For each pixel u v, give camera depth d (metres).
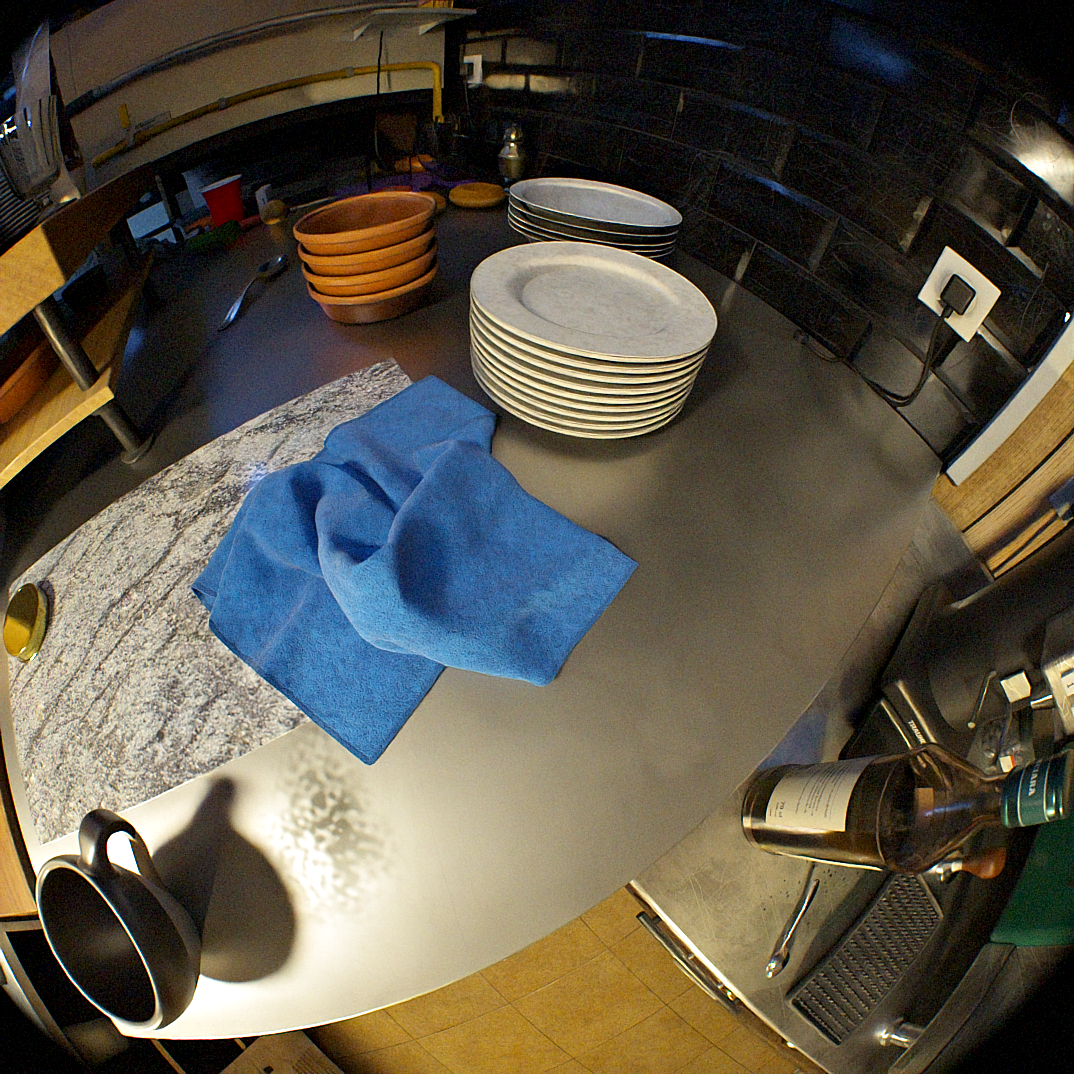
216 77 0.368
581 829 0.182
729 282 0.522
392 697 0.210
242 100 0.442
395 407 0.319
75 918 0.062
